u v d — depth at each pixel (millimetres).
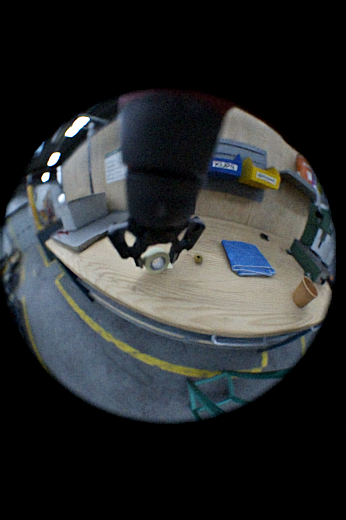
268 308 124
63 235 468
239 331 108
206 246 311
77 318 760
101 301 892
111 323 817
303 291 85
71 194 904
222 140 286
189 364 530
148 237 120
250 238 379
